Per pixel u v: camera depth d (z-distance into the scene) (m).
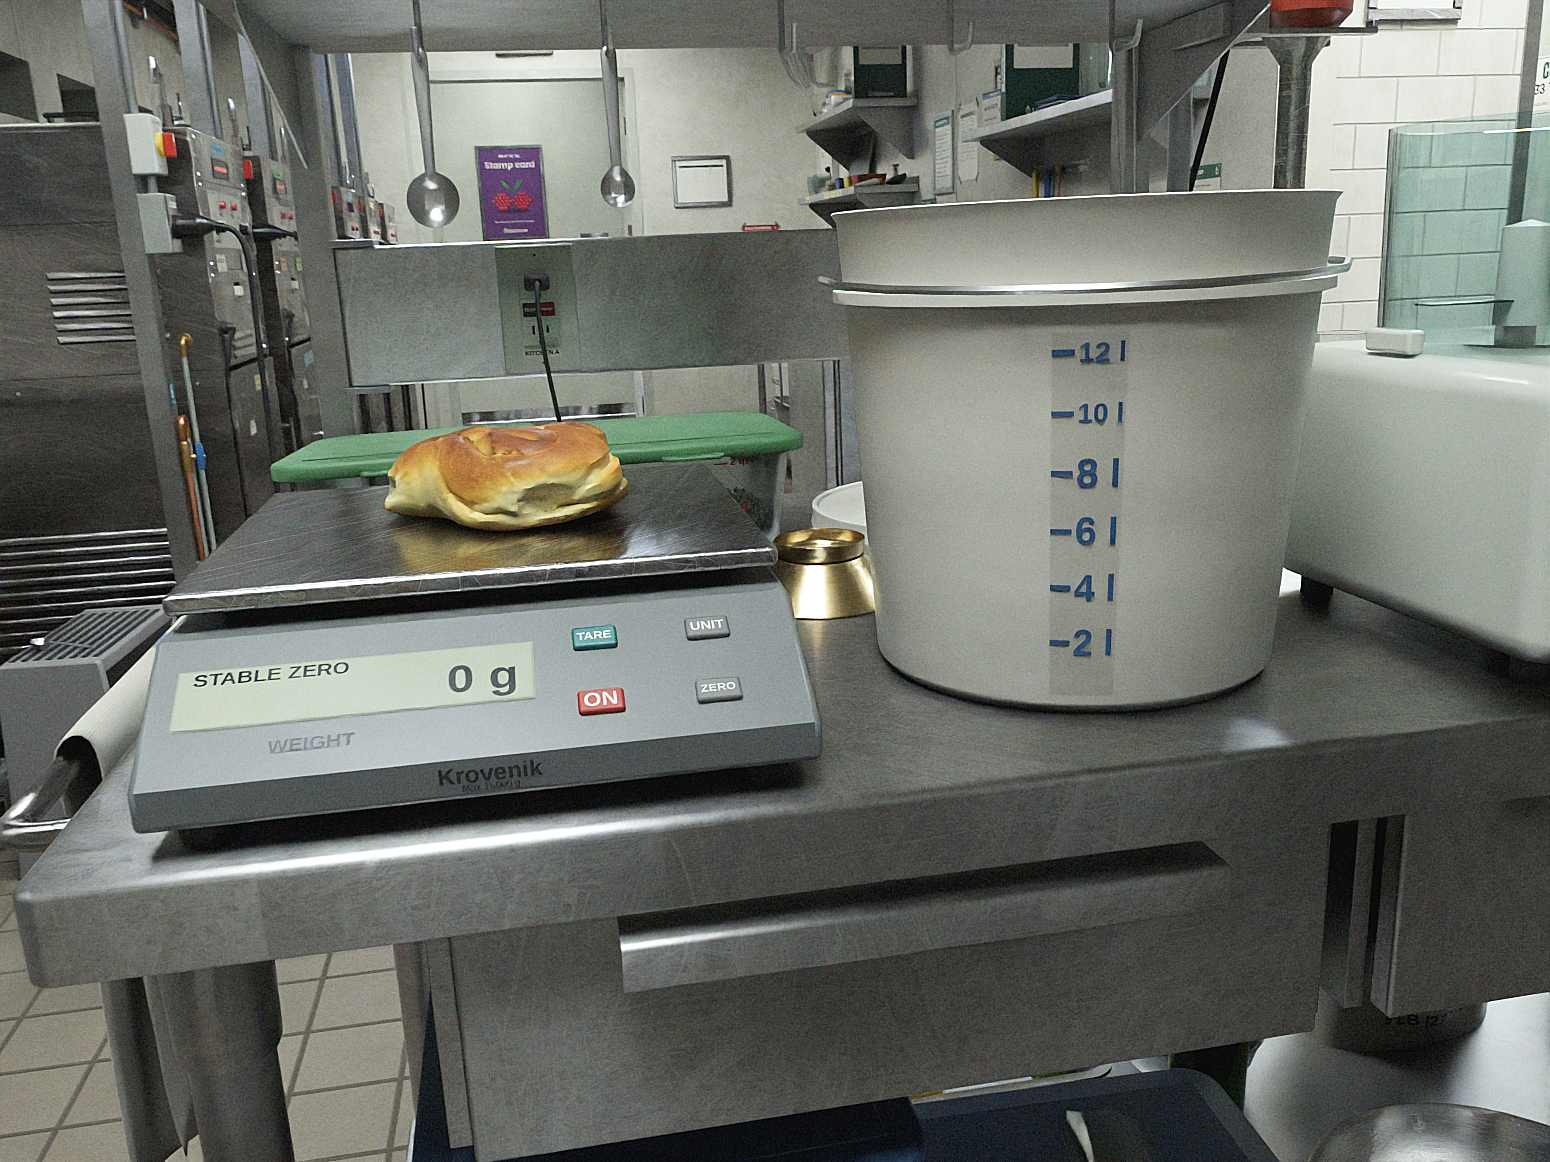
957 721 0.669
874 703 0.700
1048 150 4.196
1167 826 0.617
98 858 0.552
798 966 0.593
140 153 2.632
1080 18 1.111
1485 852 0.694
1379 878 0.720
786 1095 0.648
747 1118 0.647
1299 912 0.680
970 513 0.657
